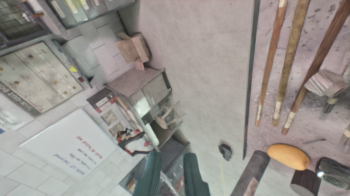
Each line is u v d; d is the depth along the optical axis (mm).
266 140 585
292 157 483
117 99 2062
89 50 2067
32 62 1706
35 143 1965
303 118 433
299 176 533
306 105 406
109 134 2670
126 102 1981
